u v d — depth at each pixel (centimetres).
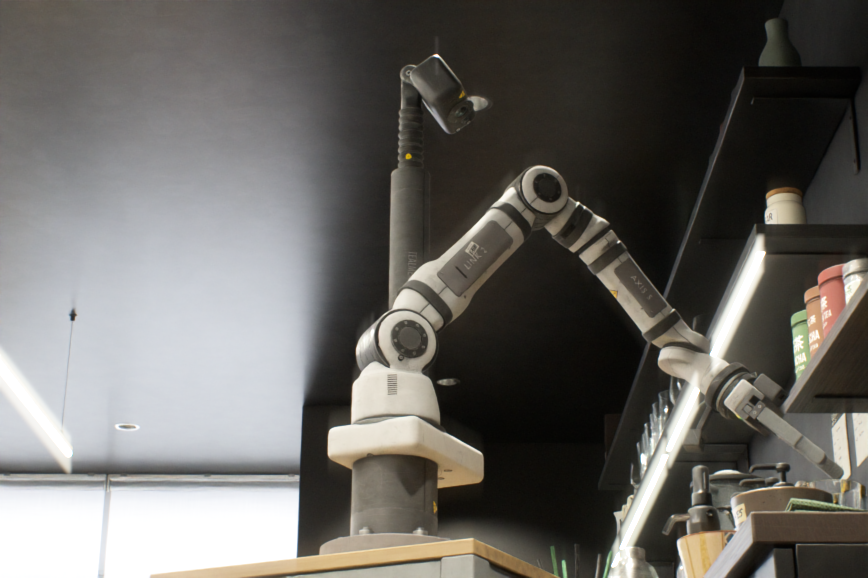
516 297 520.8
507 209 203.2
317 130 412.3
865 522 143.0
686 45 371.6
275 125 409.8
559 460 674.9
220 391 614.1
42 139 417.8
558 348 566.5
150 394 618.1
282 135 415.0
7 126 411.1
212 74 385.4
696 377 204.8
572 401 623.4
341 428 186.0
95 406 632.7
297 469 718.4
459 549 158.3
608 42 370.5
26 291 518.2
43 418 495.2
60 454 697.6
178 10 358.6
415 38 369.3
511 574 164.9
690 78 386.0
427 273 195.5
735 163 318.9
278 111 402.8
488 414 639.8
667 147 420.2
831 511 146.9
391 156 426.0
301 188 444.7
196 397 621.3
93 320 542.7
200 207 456.9
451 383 605.0
